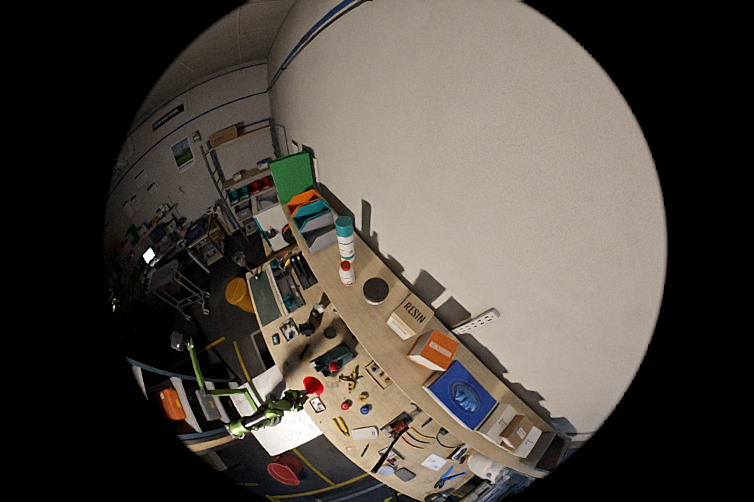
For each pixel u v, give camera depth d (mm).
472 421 211
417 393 317
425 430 498
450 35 89
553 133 95
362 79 268
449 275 386
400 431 440
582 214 105
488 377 336
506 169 179
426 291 503
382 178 419
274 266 1086
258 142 1690
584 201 97
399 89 229
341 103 376
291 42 326
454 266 359
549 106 77
